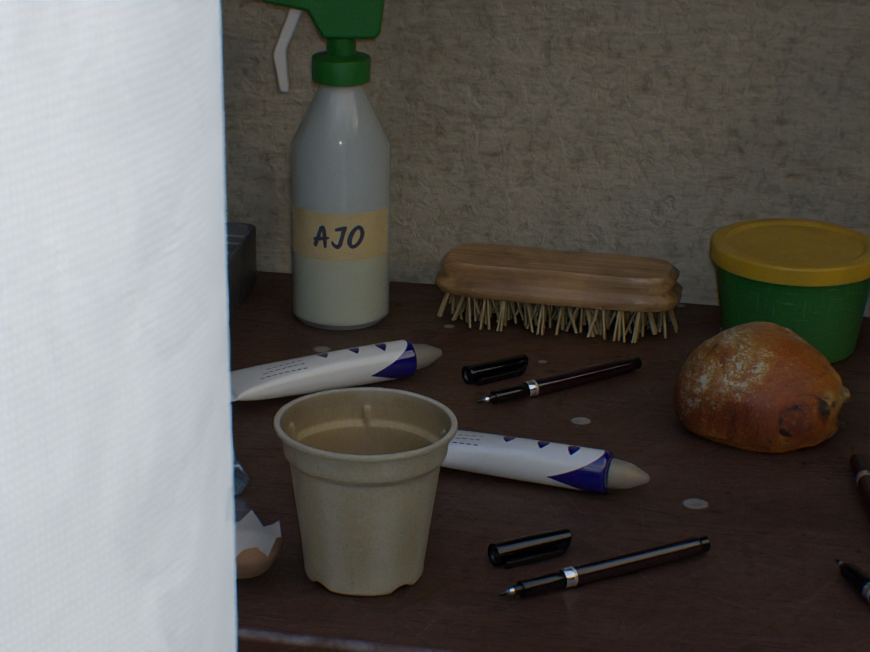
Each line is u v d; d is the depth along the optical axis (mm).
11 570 226
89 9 222
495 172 1529
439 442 1063
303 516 1087
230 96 1546
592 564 1105
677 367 1404
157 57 236
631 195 1516
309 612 1072
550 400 1346
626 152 1506
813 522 1181
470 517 1181
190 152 247
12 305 219
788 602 1090
